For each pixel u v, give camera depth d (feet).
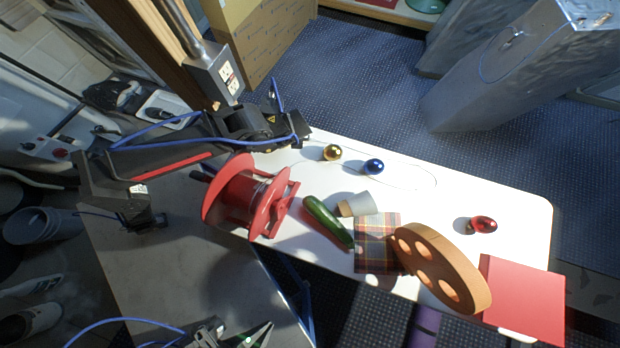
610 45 2.478
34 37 3.924
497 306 1.415
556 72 2.924
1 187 3.793
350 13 6.067
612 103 4.943
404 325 3.674
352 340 3.602
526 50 2.721
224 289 1.954
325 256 1.805
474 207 1.943
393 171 2.049
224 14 3.270
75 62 4.614
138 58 4.356
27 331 3.210
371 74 5.383
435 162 4.634
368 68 5.443
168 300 1.924
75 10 3.715
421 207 1.940
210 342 0.987
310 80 5.315
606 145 4.785
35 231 3.861
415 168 2.060
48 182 4.463
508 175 4.548
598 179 4.529
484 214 1.923
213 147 0.990
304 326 1.966
